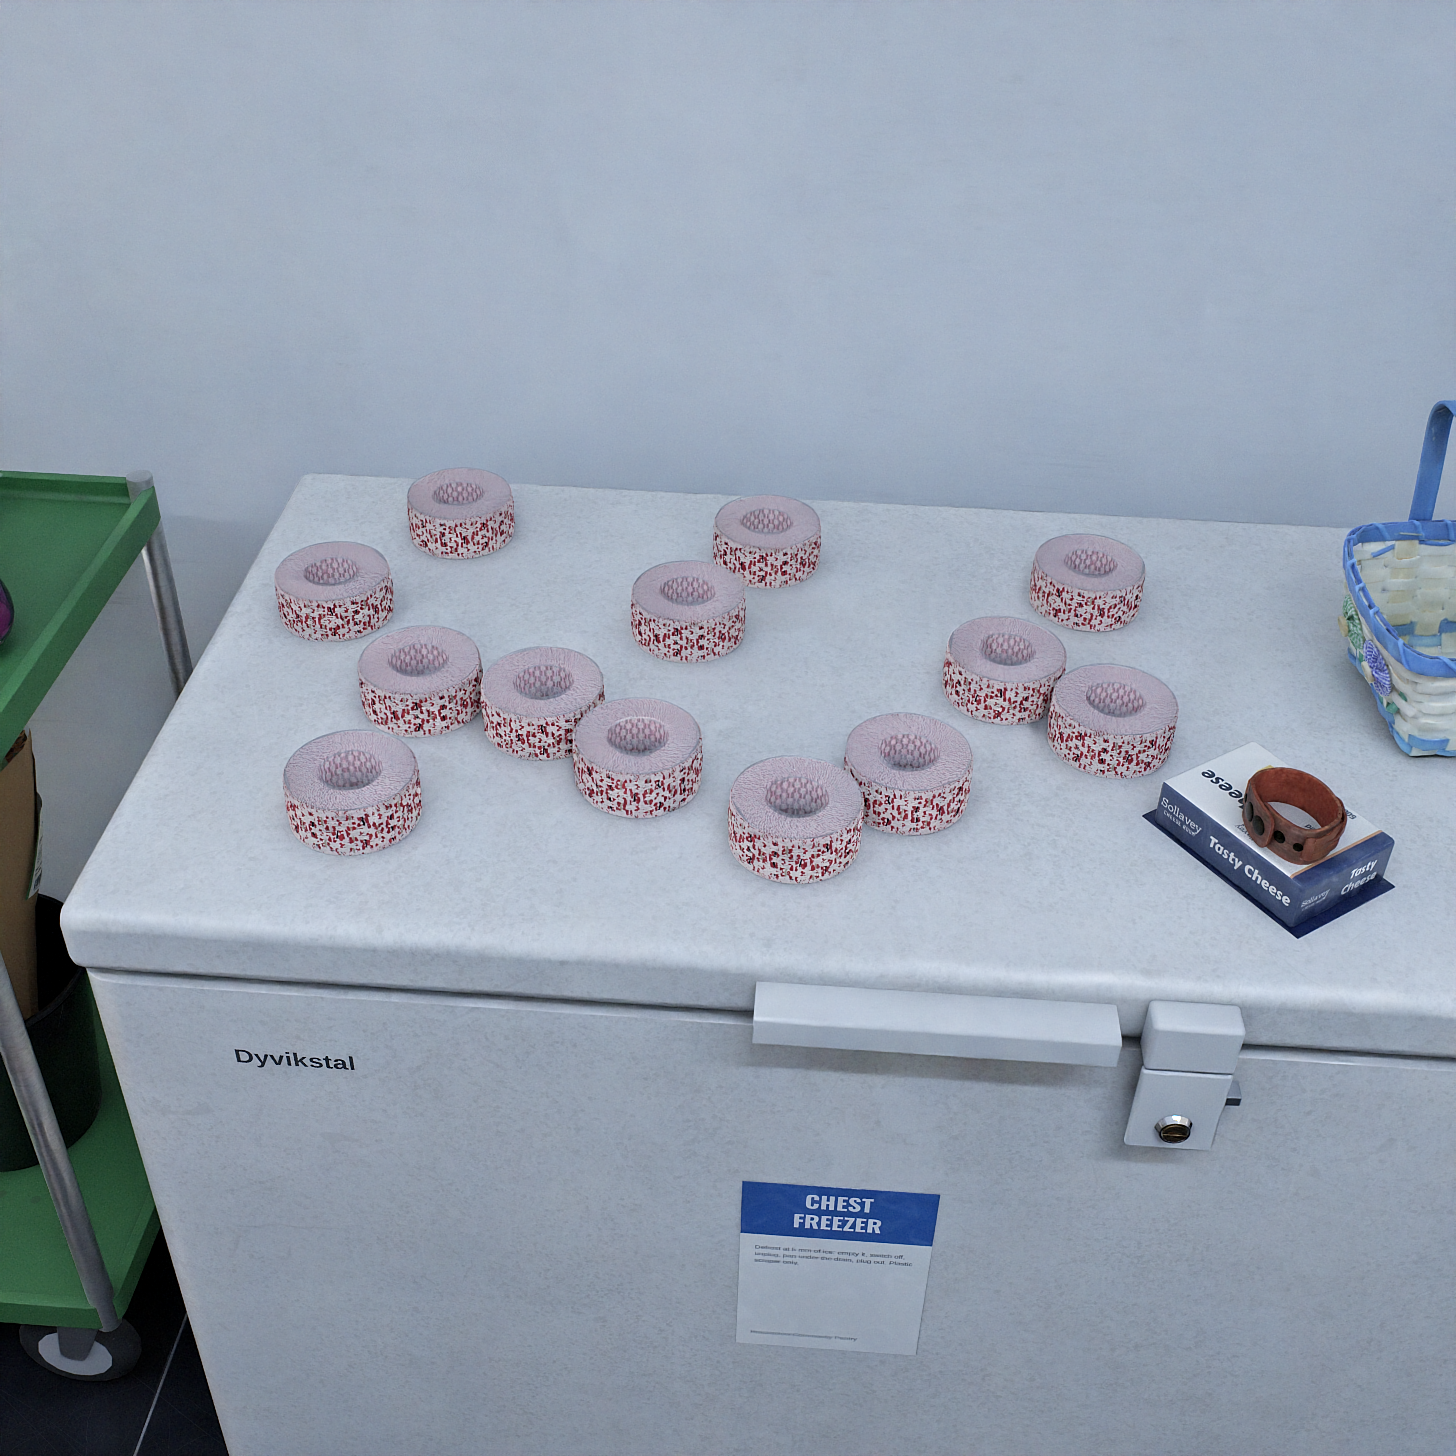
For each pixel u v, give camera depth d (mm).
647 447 1709
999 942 1144
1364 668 1297
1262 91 1460
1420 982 1122
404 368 1674
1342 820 1158
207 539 1812
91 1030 1813
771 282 1595
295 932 1144
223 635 1414
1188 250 1549
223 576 1839
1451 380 1607
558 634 1426
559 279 1607
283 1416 1515
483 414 1699
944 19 1443
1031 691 1320
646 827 1231
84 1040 1791
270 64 1505
